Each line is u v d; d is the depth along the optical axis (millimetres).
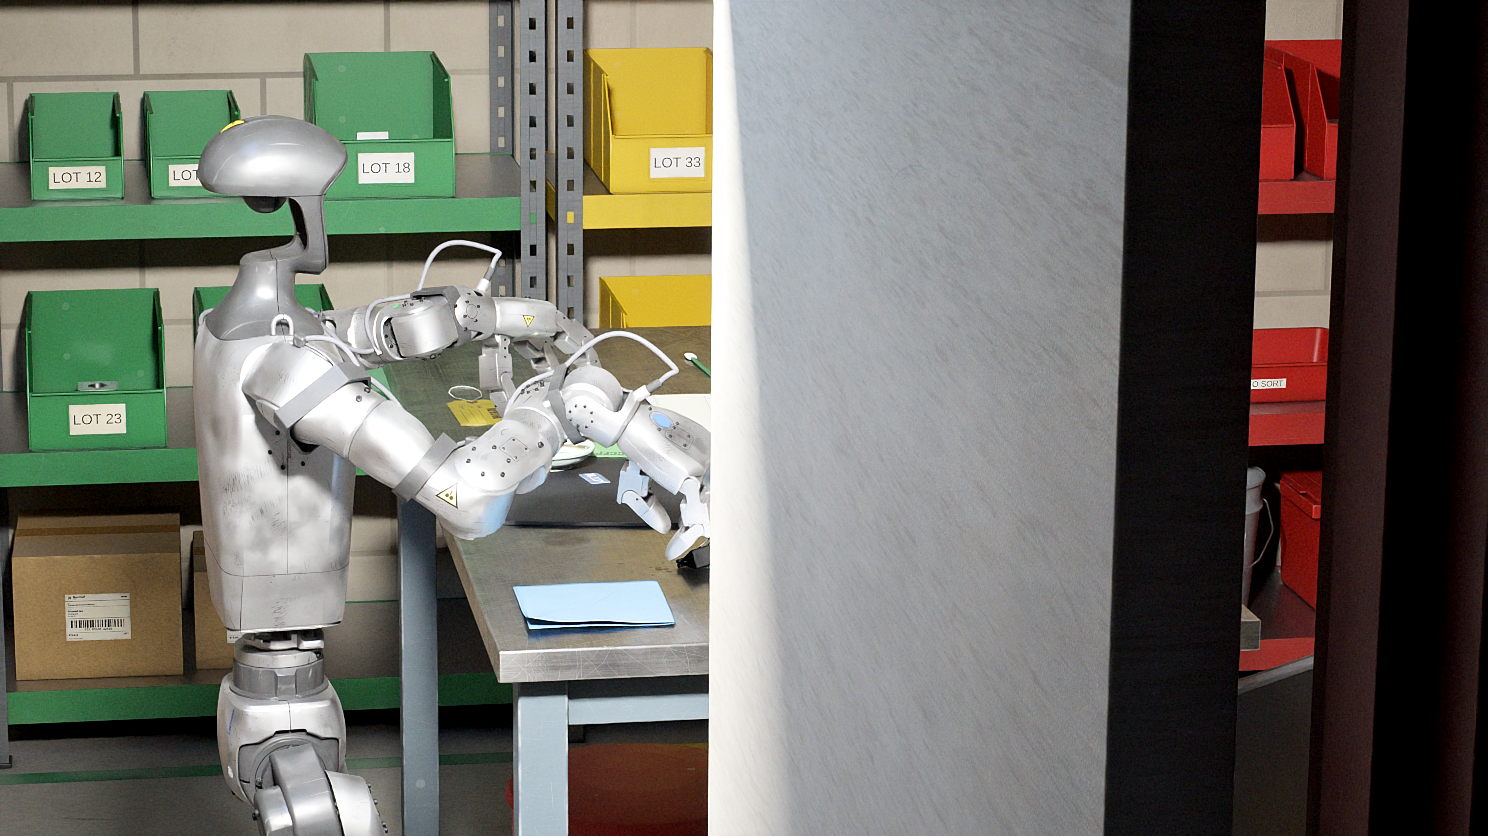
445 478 3315
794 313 1848
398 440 3322
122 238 5565
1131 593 1188
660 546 3592
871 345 1626
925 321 1498
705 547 3514
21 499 6081
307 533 3455
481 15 6034
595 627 3317
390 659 5893
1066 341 1244
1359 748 1099
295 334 3363
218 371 3421
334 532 3465
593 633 3298
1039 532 1293
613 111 6049
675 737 5902
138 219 5563
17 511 6084
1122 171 1160
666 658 3270
